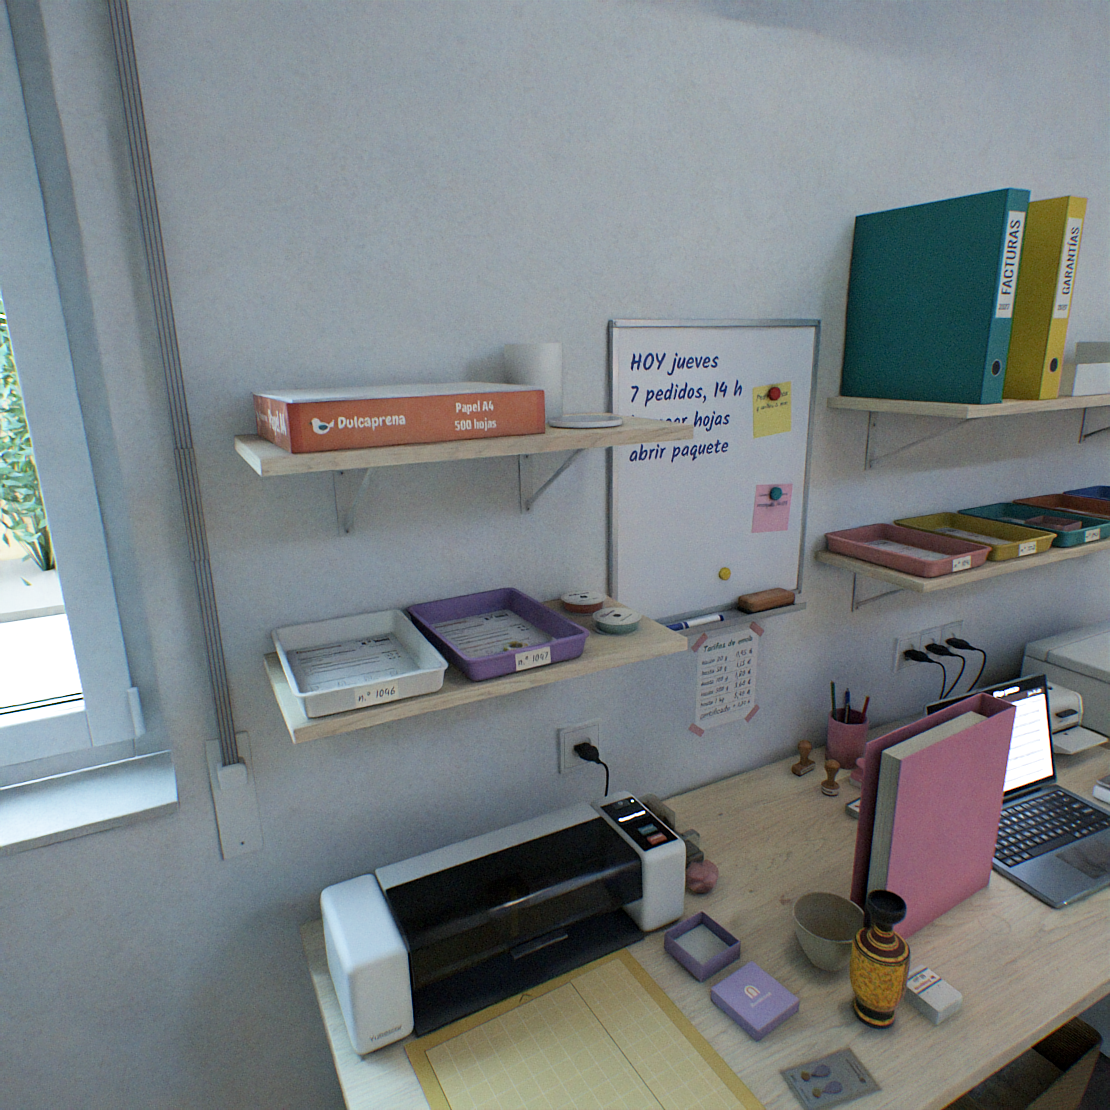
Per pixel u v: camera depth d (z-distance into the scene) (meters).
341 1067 0.932
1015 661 1.960
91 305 0.991
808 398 1.407
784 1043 0.954
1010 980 1.041
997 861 1.260
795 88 1.249
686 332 1.249
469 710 1.235
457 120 1.015
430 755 1.221
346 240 0.986
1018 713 1.435
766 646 1.521
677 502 1.321
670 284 1.225
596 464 1.239
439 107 1.001
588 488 1.243
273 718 1.087
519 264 1.101
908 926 1.110
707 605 1.409
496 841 1.131
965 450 1.669
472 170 1.039
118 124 0.849
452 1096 0.892
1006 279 1.171
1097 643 1.785
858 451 1.514
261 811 1.111
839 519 1.534
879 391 1.371
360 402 0.813
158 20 0.844
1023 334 1.284
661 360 1.239
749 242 1.278
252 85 0.899
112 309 0.886
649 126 1.145
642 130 1.141
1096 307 1.770
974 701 1.173
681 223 1.209
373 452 0.816
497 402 0.892
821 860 1.287
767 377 1.350
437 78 0.991
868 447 1.518
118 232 0.871
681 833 1.271
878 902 0.965
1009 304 1.188
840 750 1.551
